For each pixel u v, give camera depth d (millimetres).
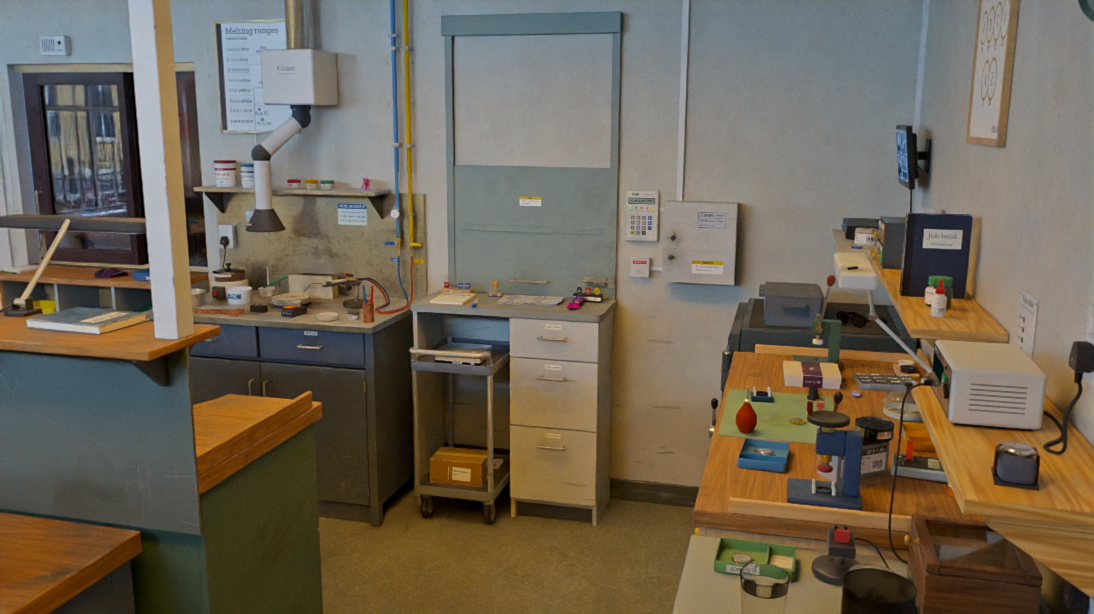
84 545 2113
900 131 3388
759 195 3954
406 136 4258
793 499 1964
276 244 4573
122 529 2196
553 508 4159
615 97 4004
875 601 1293
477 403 4479
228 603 2316
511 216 4235
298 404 2574
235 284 4435
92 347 1988
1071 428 1522
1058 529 1227
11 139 4871
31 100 4852
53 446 2225
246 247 4619
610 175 4075
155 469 2161
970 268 2487
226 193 4589
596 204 4123
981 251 2359
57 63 4715
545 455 4060
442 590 3529
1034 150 1899
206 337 2145
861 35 3732
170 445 2137
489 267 4309
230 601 2324
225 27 4422
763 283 4021
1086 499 1239
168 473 2154
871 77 3752
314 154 4445
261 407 2659
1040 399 1483
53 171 4925
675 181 4033
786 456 2196
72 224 2429
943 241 2376
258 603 2452
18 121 4884
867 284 2289
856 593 1391
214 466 2206
